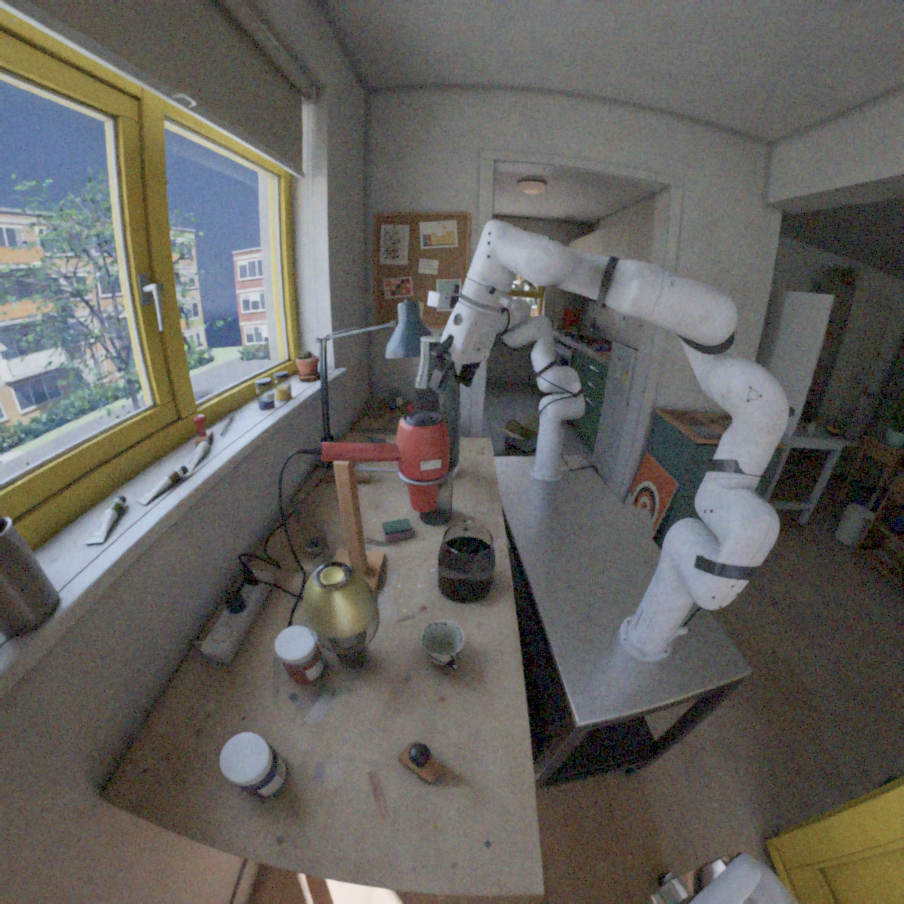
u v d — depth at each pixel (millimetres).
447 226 1594
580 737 537
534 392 4934
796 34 547
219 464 646
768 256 1476
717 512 442
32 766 218
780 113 937
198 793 324
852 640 1104
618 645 645
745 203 1369
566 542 967
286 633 524
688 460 1597
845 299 2348
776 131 1072
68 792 248
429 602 714
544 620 722
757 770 755
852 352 2492
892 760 622
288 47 668
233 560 742
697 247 1523
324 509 1010
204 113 517
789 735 826
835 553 1687
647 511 1912
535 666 985
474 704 505
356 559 728
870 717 777
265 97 709
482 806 355
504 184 2881
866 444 1821
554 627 703
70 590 312
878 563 1441
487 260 495
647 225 2223
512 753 426
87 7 229
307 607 461
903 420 1512
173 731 396
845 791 602
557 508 1124
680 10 614
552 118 1312
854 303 2271
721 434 1528
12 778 193
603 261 496
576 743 553
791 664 1087
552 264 441
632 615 715
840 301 2411
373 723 468
